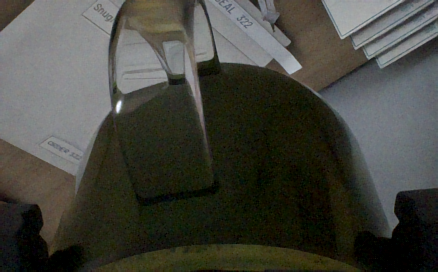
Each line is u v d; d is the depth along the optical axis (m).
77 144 0.686
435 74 0.597
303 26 0.597
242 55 0.606
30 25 0.528
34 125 0.647
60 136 0.667
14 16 0.540
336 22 0.518
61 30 0.537
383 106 0.630
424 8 0.508
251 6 0.552
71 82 0.595
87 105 0.628
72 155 0.699
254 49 0.600
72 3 0.513
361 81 0.664
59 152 0.690
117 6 0.524
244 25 0.569
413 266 0.108
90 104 0.627
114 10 0.527
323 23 0.596
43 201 0.818
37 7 0.516
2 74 0.574
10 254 0.104
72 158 0.703
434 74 0.598
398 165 0.589
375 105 0.638
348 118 0.658
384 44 0.530
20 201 0.813
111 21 0.535
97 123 0.655
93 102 0.625
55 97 0.610
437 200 0.110
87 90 0.608
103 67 0.583
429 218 0.103
